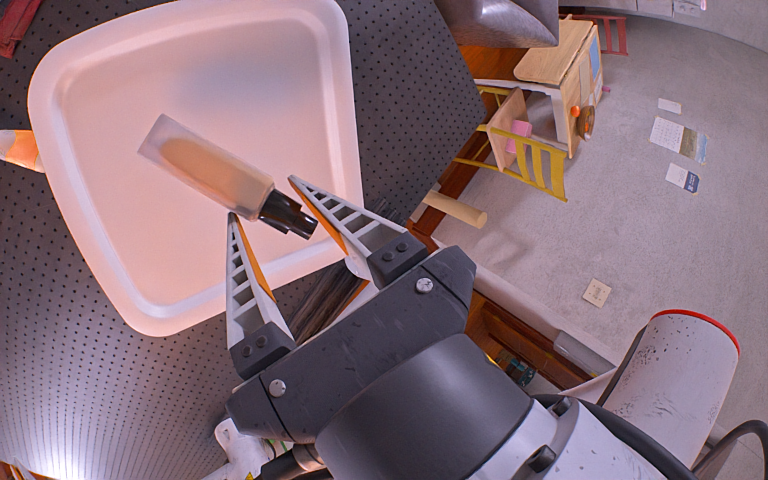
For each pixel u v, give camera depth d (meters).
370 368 0.077
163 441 0.550
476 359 0.066
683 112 0.972
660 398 0.084
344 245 0.130
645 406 0.089
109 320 0.374
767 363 0.330
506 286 1.471
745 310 0.508
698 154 0.864
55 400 0.299
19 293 0.218
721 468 0.308
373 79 0.513
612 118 1.314
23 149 0.160
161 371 0.487
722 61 0.730
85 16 0.152
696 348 0.081
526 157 1.610
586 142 1.382
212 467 0.720
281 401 0.073
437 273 0.094
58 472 0.293
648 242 0.972
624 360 0.146
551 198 1.400
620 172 1.183
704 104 0.860
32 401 0.247
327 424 0.058
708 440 0.584
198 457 0.660
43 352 0.271
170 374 0.506
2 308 0.187
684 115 0.964
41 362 0.268
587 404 0.065
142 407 0.477
